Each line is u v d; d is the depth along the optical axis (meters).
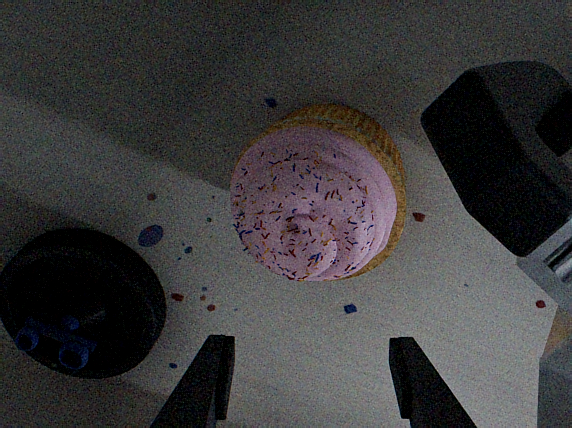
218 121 0.379
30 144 0.385
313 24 0.361
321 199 0.339
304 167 0.336
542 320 0.423
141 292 0.400
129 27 0.362
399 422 0.450
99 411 0.449
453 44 0.364
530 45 0.364
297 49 0.365
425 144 0.383
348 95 0.374
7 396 0.445
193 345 0.431
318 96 0.374
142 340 0.411
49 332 0.389
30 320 0.388
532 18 0.359
